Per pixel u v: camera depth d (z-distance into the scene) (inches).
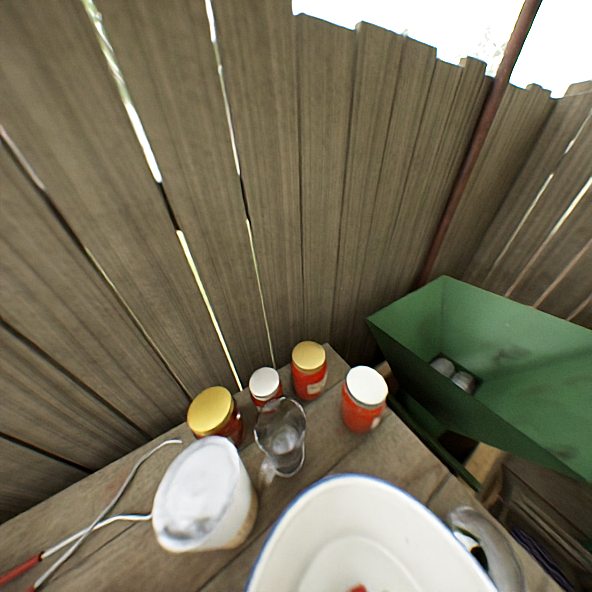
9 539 11.86
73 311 11.52
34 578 10.68
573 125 31.43
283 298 20.29
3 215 8.61
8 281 9.61
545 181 35.50
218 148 11.53
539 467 34.94
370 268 26.40
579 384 16.20
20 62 7.22
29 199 8.78
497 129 26.88
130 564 10.93
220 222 13.52
